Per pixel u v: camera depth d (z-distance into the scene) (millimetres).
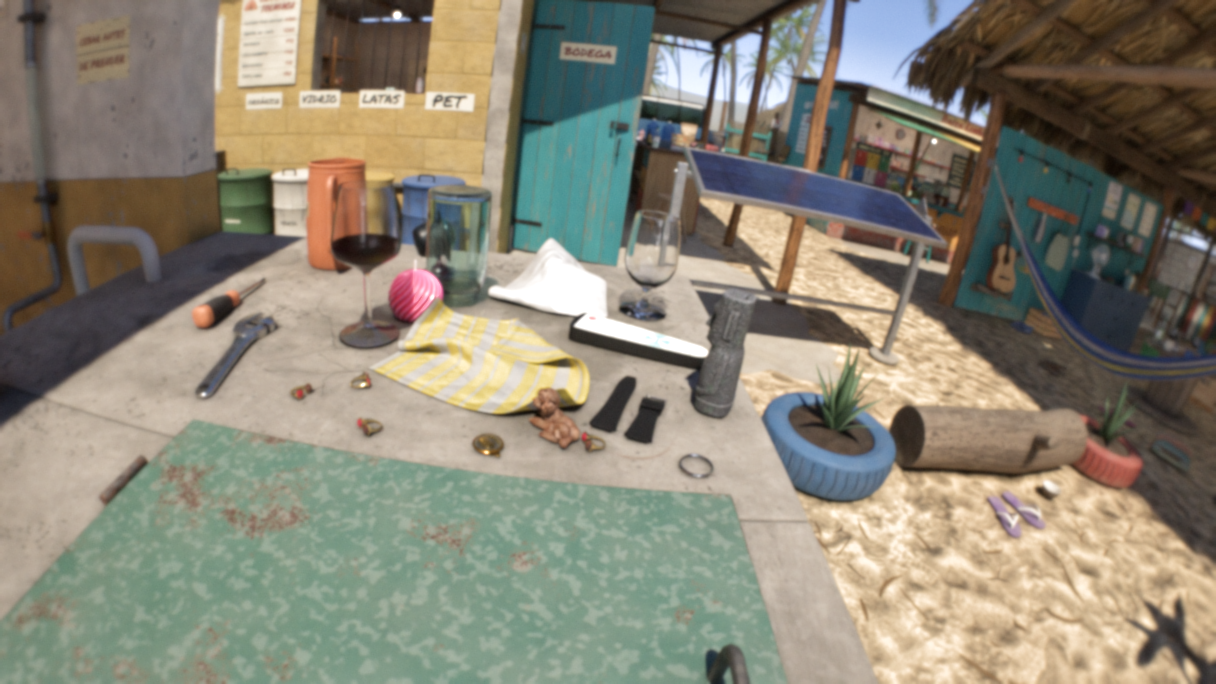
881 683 1044
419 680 245
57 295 932
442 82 3095
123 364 469
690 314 872
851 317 3818
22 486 269
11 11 613
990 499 1775
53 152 777
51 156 780
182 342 543
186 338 553
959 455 1863
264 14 2767
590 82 3515
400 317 686
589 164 3757
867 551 1519
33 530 240
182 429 390
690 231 5612
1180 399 2723
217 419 428
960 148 8935
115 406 400
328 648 249
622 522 397
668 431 540
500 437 491
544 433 497
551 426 504
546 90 3605
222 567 276
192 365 501
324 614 270
